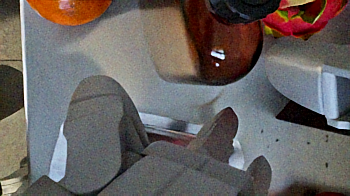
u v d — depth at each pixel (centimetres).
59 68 36.0
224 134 31.8
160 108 38.2
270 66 15.3
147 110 38.0
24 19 35.2
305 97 14.2
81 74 36.5
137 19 37.2
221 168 6.6
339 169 42.7
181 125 38.4
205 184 6.1
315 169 42.1
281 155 41.2
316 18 26.6
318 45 14.1
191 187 6.1
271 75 15.4
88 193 6.7
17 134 121.0
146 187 6.4
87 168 7.2
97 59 36.7
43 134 36.1
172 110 38.5
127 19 37.0
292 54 14.3
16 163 121.5
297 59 14.0
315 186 42.2
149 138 33.9
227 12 17.6
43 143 36.2
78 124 8.5
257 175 34.0
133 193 6.4
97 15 32.1
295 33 36.0
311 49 14.0
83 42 36.3
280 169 41.2
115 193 6.5
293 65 14.1
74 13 30.4
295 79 14.1
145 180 6.5
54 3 29.4
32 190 7.1
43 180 7.3
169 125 38.2
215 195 5.8
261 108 40.4
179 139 35.0
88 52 36.5
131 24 37.1
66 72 36.2
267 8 17.2
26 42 35.3
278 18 32.6
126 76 37.3
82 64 36.4
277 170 41.2
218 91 39.3
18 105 65.1
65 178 7.1
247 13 17.1
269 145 40.8
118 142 7.6
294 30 35.3
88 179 6.9
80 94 10.0
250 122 40.2
